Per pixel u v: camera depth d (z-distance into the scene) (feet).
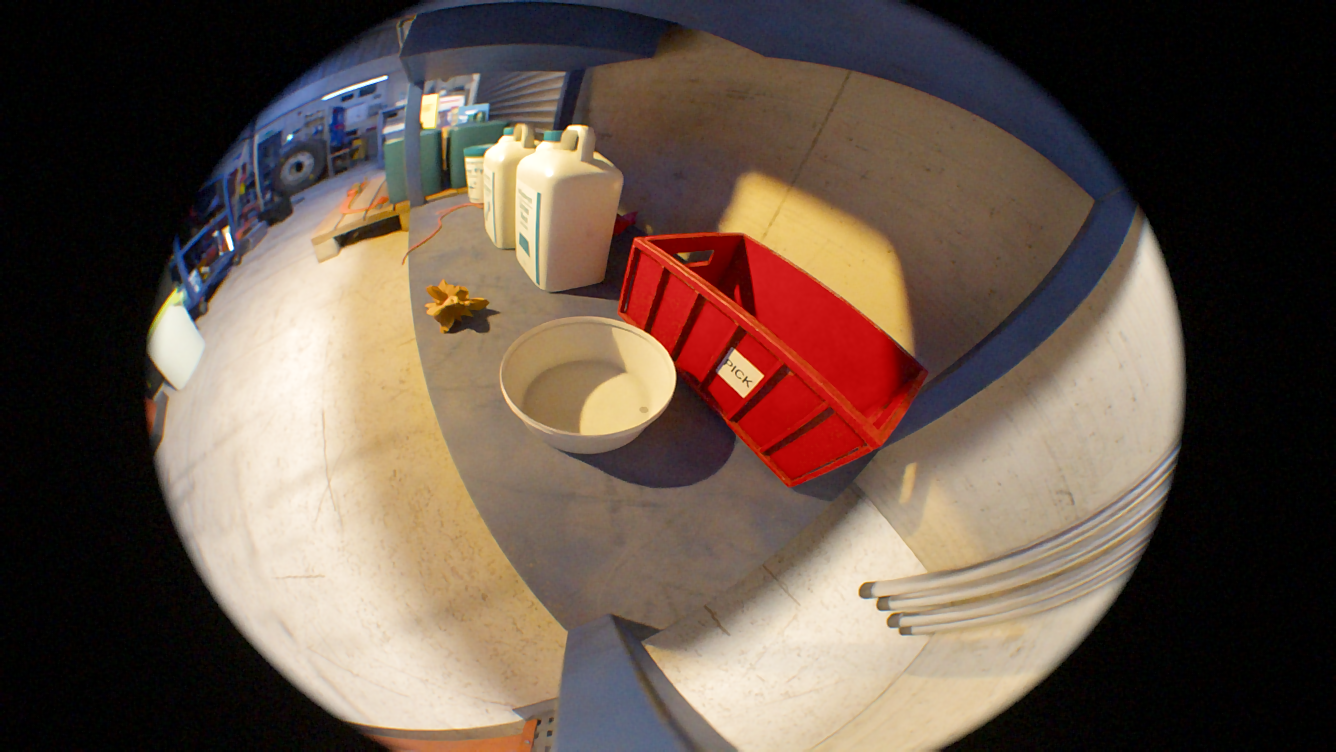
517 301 1.489
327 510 0.956
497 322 1.369
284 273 1.882
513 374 1.028
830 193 1.197
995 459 1.000
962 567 0.834
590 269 1.571
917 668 0.767
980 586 0.717
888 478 1.634
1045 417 0.723
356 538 0.946
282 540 0.648
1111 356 0.330
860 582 1.389
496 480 0.925
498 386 1.157
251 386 1.067
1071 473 0.568
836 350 1.343
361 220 2.171
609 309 1.586
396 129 4.399
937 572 0.960
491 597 1.026
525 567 0.763
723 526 0.995
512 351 0.984
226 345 1.030
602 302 1.612
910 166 0.797
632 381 1.312
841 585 1.370
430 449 1.426
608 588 0.779
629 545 0.891
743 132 1.298
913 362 1.055
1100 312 0.342
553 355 1.222
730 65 0.951
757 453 1.157
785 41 0.386
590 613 0.708
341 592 0.678
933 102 0.440
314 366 1.442
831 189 1.178
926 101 0.462
